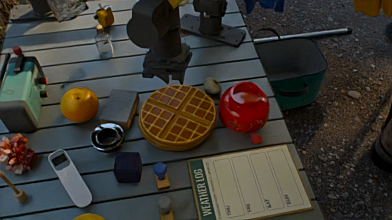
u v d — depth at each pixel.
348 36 2.165
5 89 0.821
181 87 0.896
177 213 0.735
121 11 1.148
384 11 1.661
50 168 0.800
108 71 0.984
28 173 0.792
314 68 1.814
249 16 2.287
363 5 1.756
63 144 0.839
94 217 0.662
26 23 1.112
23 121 0.821
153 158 0.815
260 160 0.804
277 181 0.772
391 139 1.483
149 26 0.590
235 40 1.045
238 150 0.830
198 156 0.821
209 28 1.039
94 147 0.833
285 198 0.748
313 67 1.822
